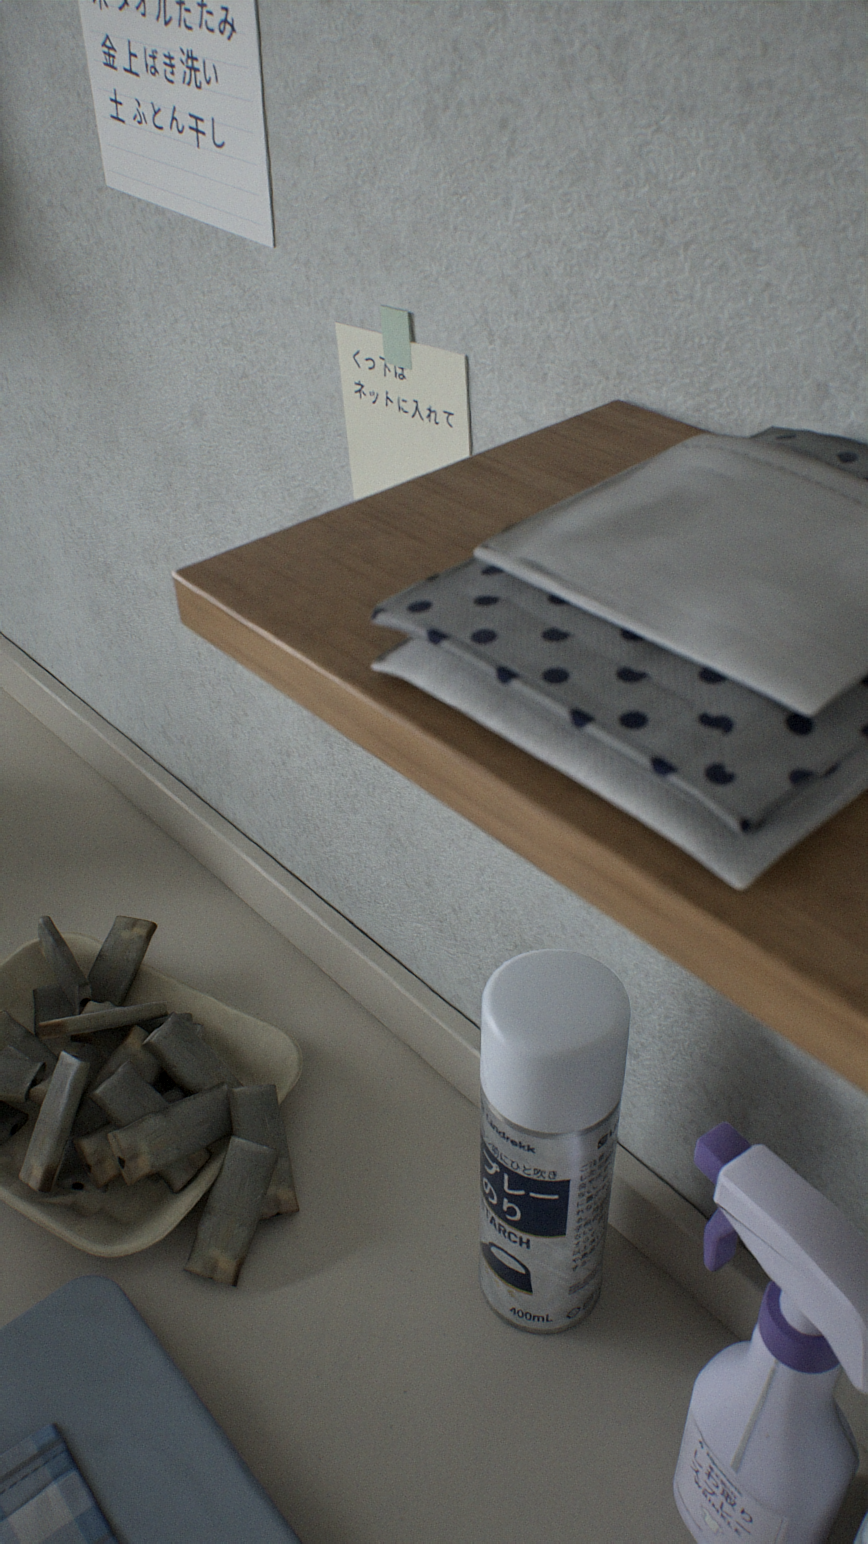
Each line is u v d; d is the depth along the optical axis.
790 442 0.370
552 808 0.266
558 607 0.296
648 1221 0.654
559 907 0.622
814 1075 0.529
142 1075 0.718
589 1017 0.526
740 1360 0.507
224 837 0.878
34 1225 0.693
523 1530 0.566
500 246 0.466
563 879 0.270
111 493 0.814
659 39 0.381
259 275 0.589
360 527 0.373
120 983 0.799
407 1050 0.787
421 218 0.491
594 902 0.265
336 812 0.763
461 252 0.482
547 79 0.418
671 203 0.402
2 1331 0.618
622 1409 0.608
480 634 0.291
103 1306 0.627
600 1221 0.601
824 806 0.255
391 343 0.534
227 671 0.795
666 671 0.274
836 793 0.257
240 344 0.626
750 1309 0.615
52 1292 0.661
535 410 0.488
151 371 0.706
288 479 0.645
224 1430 0.603
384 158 0.493
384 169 0.495
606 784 0.260
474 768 0.279
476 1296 0.656
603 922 0.599
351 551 0.361
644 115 0.396
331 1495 0.579
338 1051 0.788
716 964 0.243
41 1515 0.547
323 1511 0.574
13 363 0.844
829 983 0.225
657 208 0.407
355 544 0.364
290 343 0.593
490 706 0.282
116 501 0.813
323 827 0.785
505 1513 0.572
